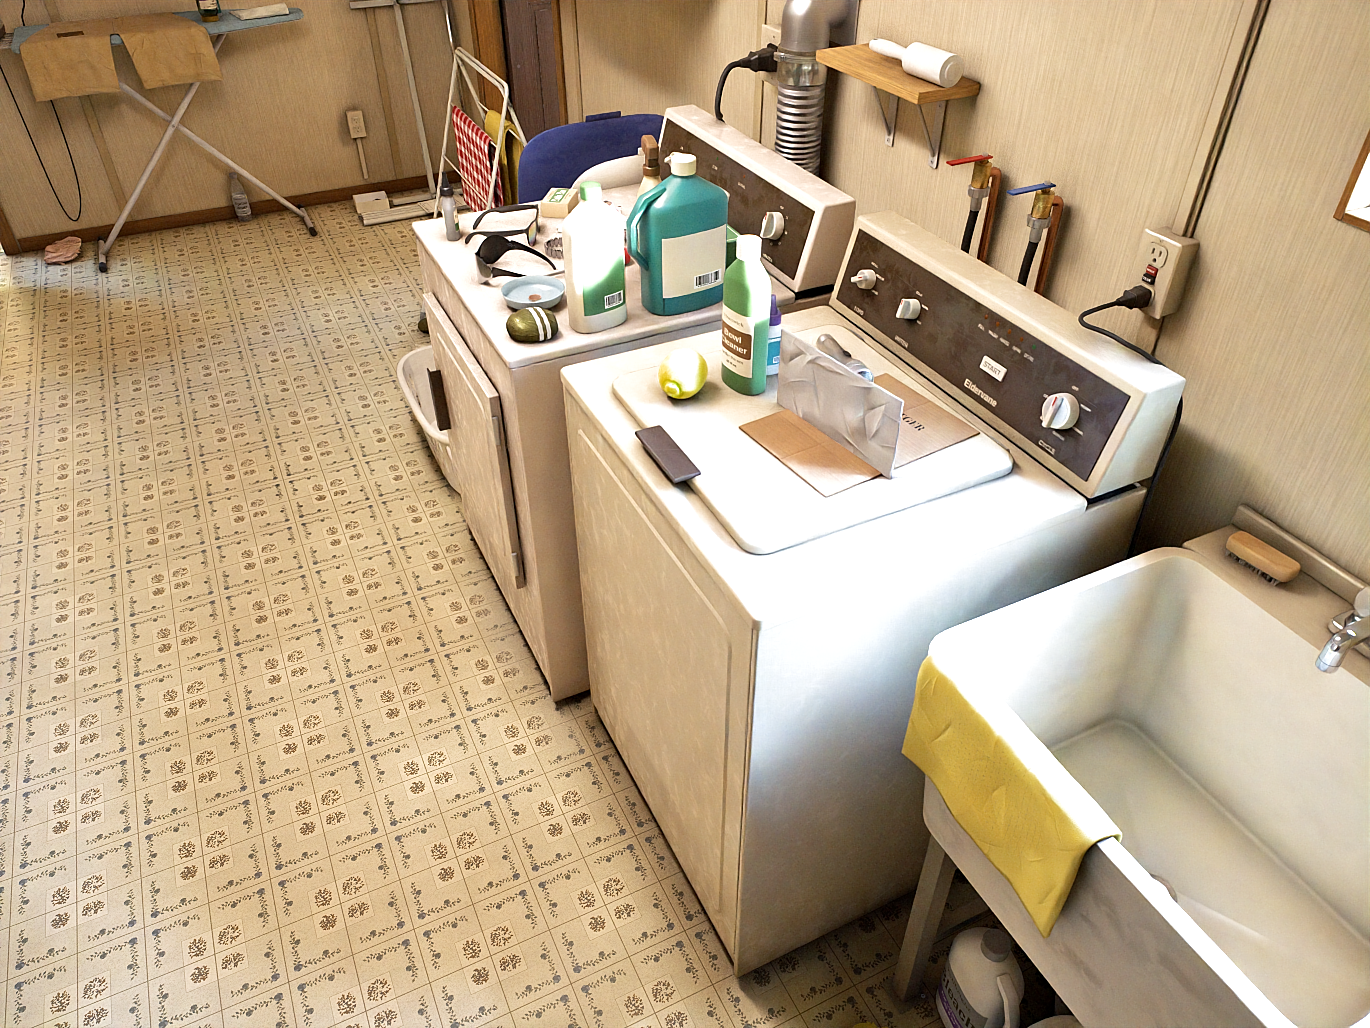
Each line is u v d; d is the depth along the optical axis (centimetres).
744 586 125.4
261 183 441.3
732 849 156.6
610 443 154.2
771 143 235.8
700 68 257.1
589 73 326.0
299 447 312.9
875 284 175.7
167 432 319.8
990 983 156.7
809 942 184.4
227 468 304.0
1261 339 135.4
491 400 185.8
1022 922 126.5
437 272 209.1
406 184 487.7
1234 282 136.7
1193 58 133.0
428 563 269.0
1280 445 137.2
